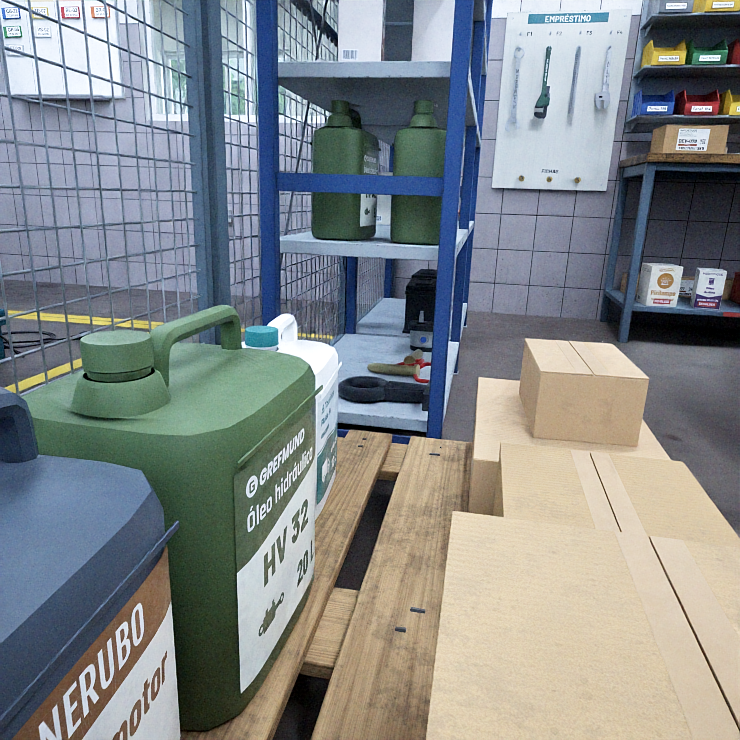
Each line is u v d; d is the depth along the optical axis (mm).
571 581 406
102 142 3759
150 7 3541
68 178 3870
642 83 3098
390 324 2534
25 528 342
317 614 758
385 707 622
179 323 614
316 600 780
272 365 679
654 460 797
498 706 305
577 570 419
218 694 575
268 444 577
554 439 945
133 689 375
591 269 3409
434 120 1323
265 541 594
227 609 556
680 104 2965
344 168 1371
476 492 880
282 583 656
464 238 1874
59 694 301
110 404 507
